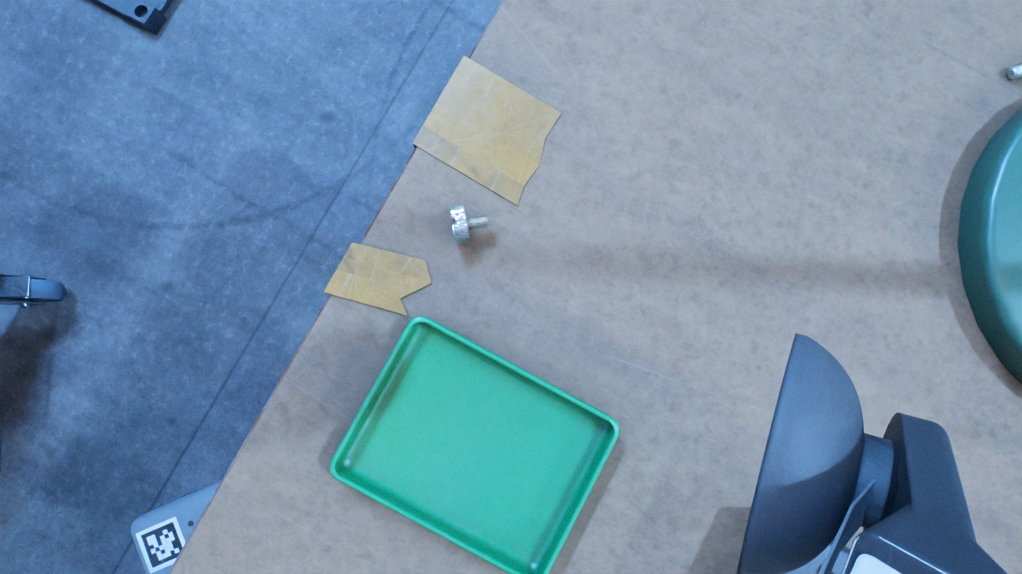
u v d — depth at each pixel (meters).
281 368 0.970
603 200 0.253
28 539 0.926
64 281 0.969
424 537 0.236
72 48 1.009
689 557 0.239
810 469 0.075
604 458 0.230
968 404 0.251
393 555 0.234
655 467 0.243
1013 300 0.239
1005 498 0.248
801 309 0.252
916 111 0.264
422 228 0.248
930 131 0.263
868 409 0.249
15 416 0.944
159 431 0.951
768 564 0.079
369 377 0.241
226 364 0.967
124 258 0.977
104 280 0.972
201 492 0.801
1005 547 0.246
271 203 0.997
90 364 0.957
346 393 0.240
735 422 0.246
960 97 0.265
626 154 0.256
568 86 0.258
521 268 0.248
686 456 0.244
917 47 0.267
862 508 0.079
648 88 0.259
